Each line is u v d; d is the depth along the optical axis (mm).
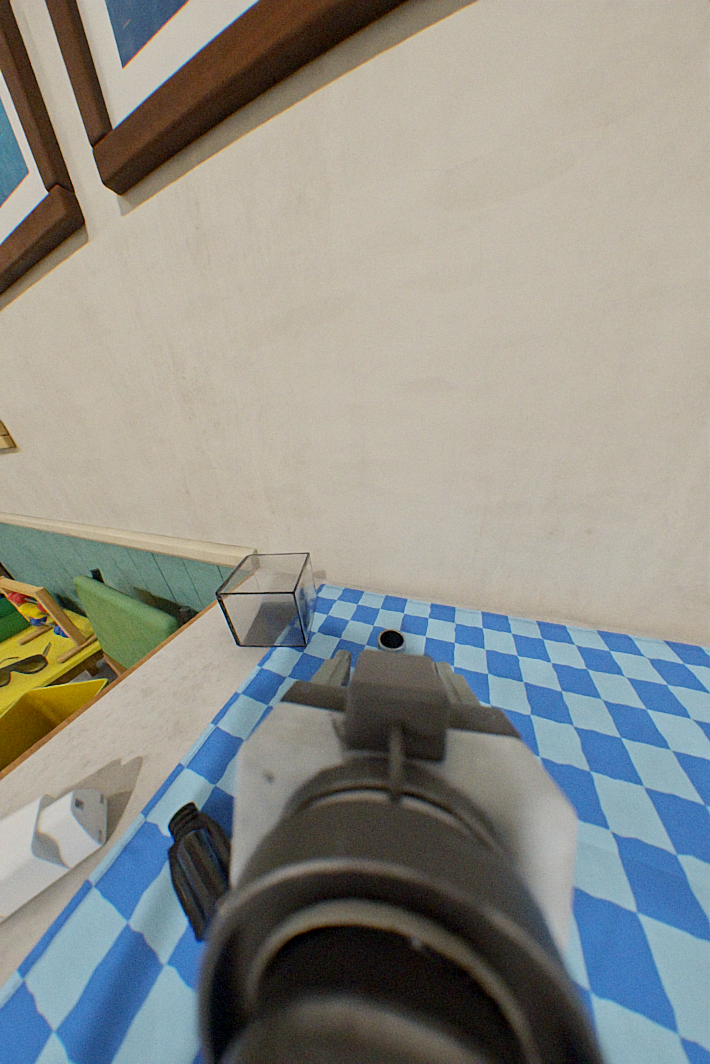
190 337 291
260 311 251
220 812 145
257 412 308
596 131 132
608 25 114
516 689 203
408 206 178
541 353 192
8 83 208
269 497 365
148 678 235
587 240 155
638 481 206
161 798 152
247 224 218
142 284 280
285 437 311
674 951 91
